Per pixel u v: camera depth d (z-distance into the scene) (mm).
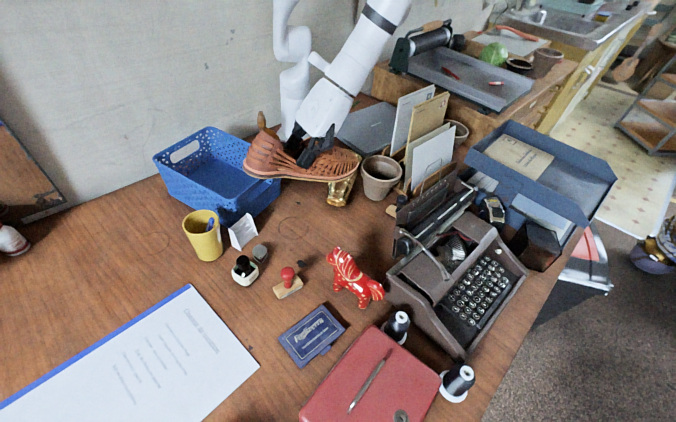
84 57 675
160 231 779
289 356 605
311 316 650
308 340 615
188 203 843
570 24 2014
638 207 2223
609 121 3104
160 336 605
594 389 1352
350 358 543
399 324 598
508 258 768
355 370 530
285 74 952
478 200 940
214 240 688
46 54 635
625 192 2331
